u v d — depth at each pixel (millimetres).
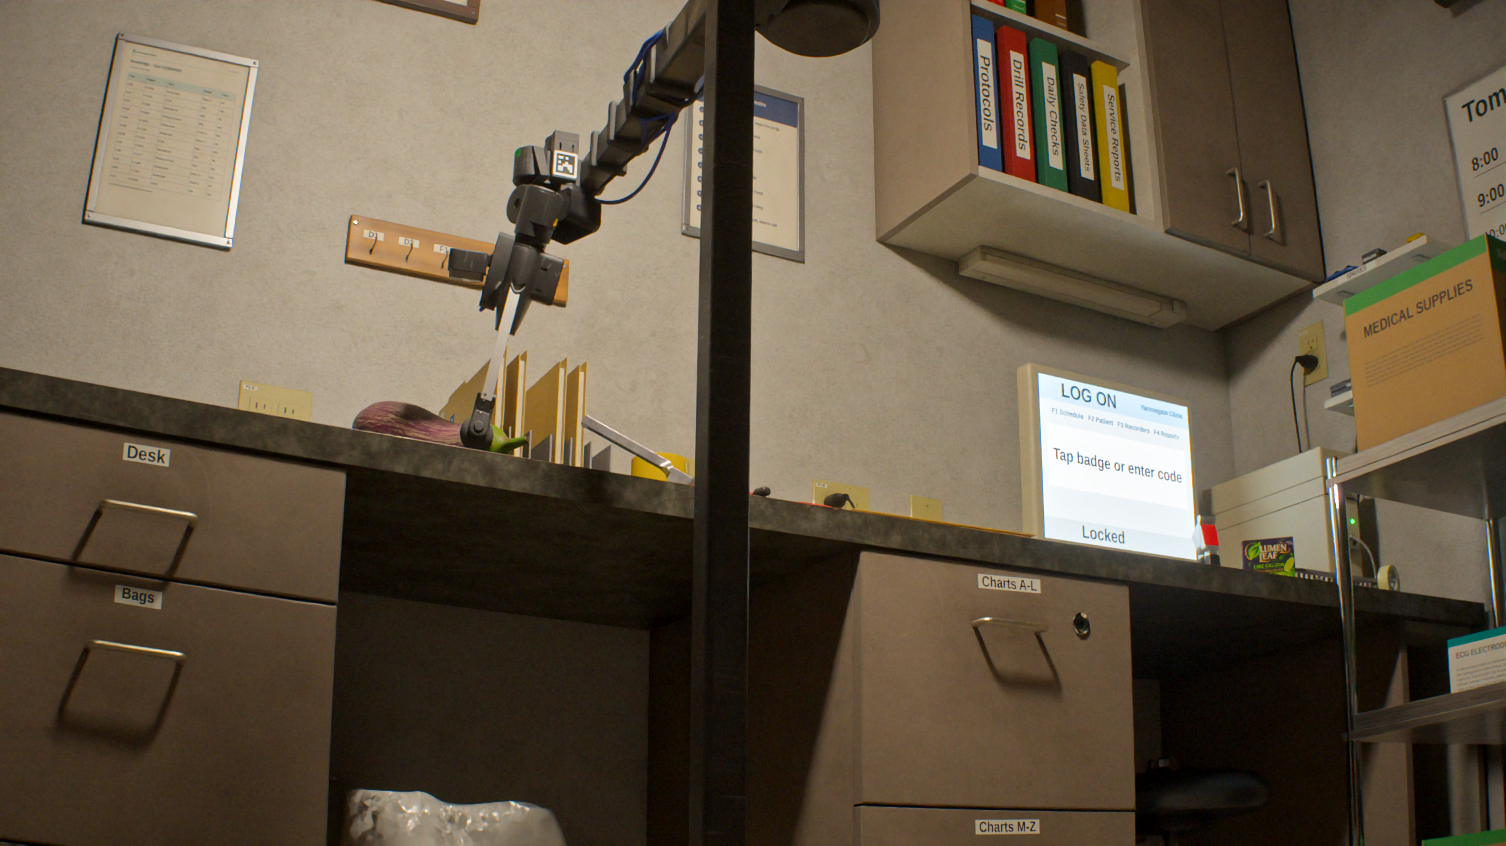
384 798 1666
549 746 2335
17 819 1360
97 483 1486
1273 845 2612
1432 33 2830
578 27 2683
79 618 1444
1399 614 2408
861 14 1514
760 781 2067
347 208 2387
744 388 1295
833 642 1948
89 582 1458
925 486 2801
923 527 1973
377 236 2360
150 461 1520
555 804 2315
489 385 1760
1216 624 2436
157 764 1448
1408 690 2414
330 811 1742
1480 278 2053
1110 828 2009
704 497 1265
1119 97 2965
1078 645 2056
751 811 2077
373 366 2347
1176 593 2207
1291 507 2762
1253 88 3056
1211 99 2975
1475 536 2603
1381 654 2462
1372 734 2088
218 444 1565
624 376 2559
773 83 2861
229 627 1522
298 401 2268
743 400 1291
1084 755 2016
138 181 2217
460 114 2527
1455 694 1962
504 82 2583
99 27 2242
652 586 2159
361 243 2372
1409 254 2664
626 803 2372
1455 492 2279
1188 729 2866
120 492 1497
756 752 2089
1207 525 2713
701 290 1331
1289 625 2461
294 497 1591
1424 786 2572
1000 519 2867
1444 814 2518
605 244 2602
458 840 1682
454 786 2245
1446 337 2101
